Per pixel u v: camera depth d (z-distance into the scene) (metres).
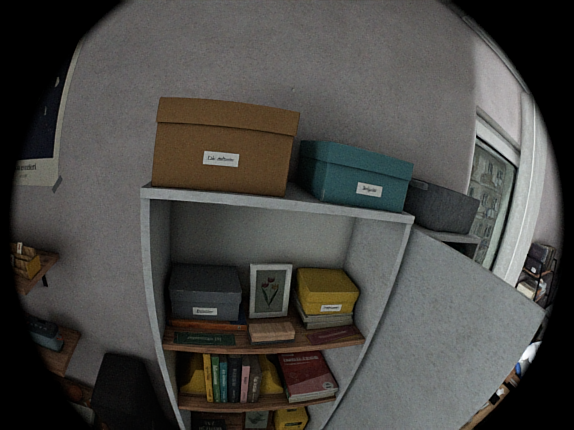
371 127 0.703
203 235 0.667
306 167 0.584
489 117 0.831
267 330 0.579
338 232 0.763
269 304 0.678
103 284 0.649
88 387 0.760
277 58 0.577
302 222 0.725
